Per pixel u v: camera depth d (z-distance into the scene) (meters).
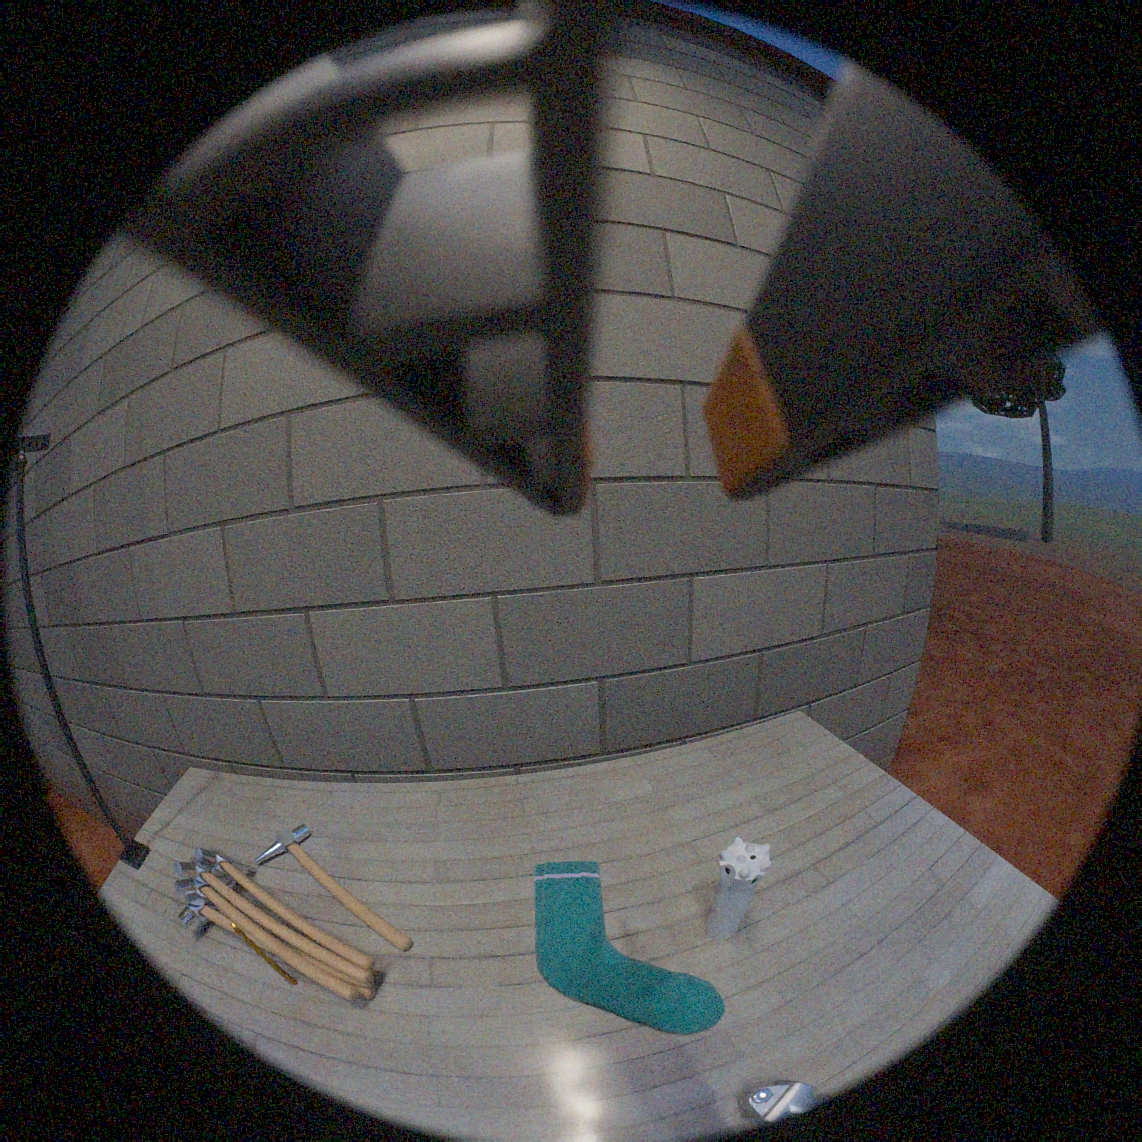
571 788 0.628
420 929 0.331
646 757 0.703
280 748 0.739
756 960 0.268
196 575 0.631
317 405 0.640
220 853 0.294
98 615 0.545
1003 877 0.196
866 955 0.217
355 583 0.718
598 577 0.812
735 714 0.943
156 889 0.199
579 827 0.535
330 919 0.310
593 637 0.830
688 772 0.645
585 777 0.657
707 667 0.898
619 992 0.249
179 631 0.636
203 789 0.470
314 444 0.653
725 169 0.667
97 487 0.492
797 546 0.890
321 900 0.336
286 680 0.719
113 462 0.502
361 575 0.718
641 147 0.621
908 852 0.340
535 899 0.395
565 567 0.793
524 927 0.353
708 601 0.866
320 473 0.666
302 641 0.714
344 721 0.761
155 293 0.427
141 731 0.628
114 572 0.553
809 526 0.887
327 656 0.731
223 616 0.665
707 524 0.833
